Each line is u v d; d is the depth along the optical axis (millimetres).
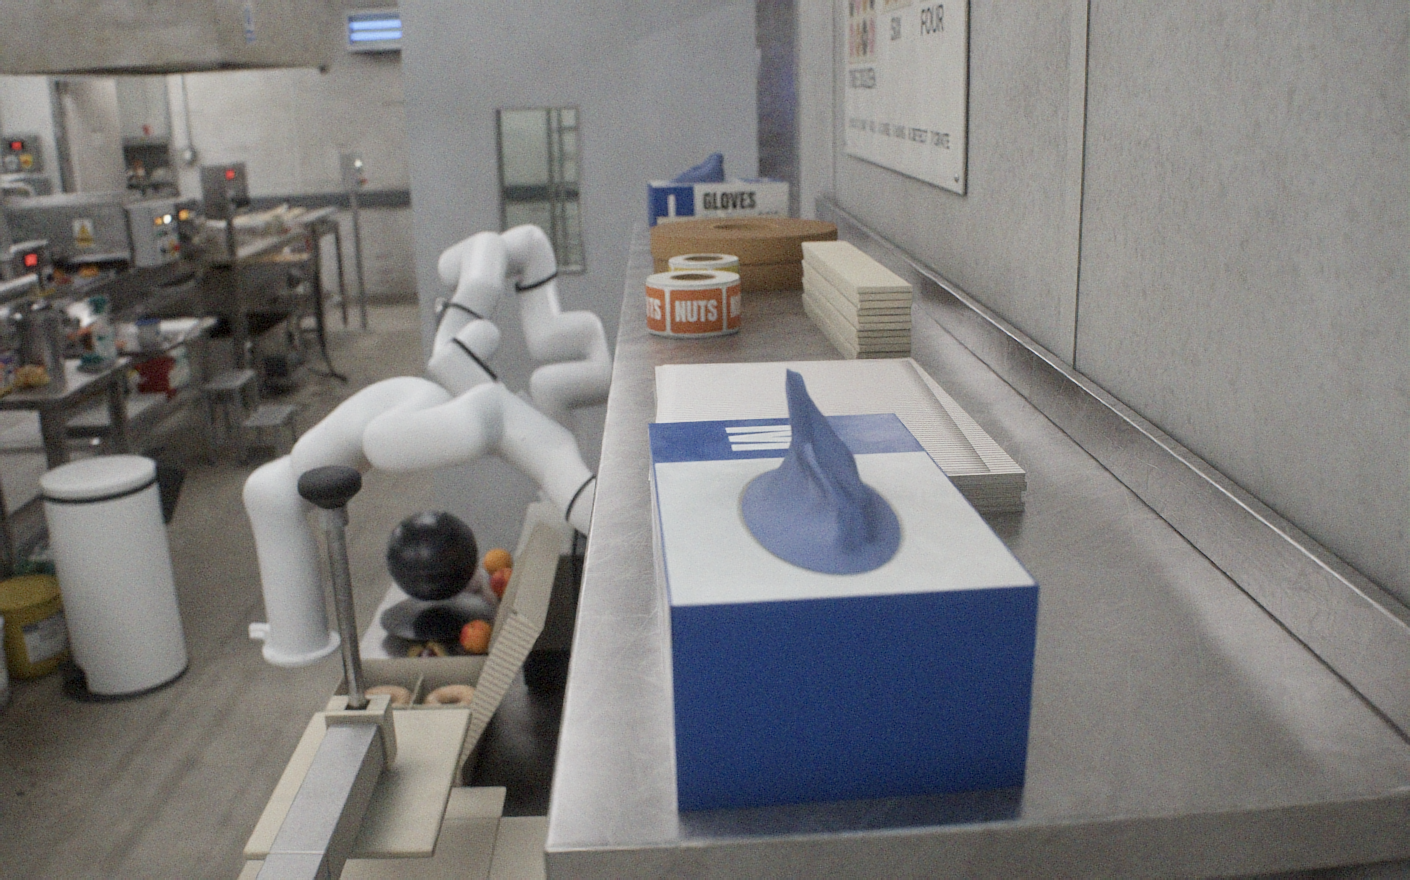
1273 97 552
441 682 1809
